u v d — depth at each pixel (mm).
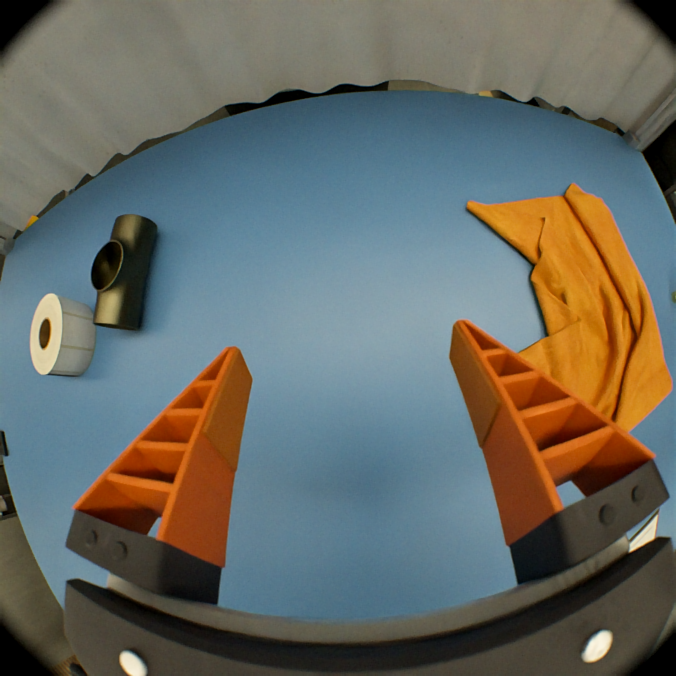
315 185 305
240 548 261
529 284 274
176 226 314
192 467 60
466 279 280
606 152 287
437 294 280
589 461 54
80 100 192
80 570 264
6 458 306
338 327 283
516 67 249
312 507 263
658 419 232
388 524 256
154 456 66
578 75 213
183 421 75
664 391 223
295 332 286
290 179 309
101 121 254
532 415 57
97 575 262
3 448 297
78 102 193
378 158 304
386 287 285
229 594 253
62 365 254
